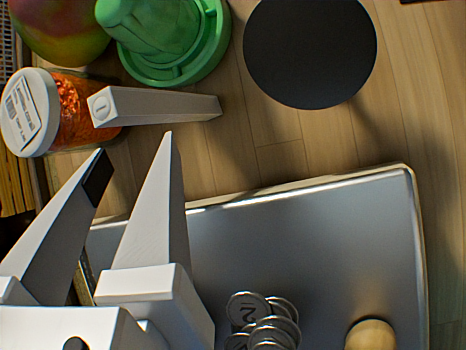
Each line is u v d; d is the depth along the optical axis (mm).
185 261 119
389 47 261
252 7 292
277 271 211
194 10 278
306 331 210
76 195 150
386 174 185
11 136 252
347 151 284
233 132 312
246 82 303
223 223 217
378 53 265
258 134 306
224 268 221
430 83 254
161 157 154
